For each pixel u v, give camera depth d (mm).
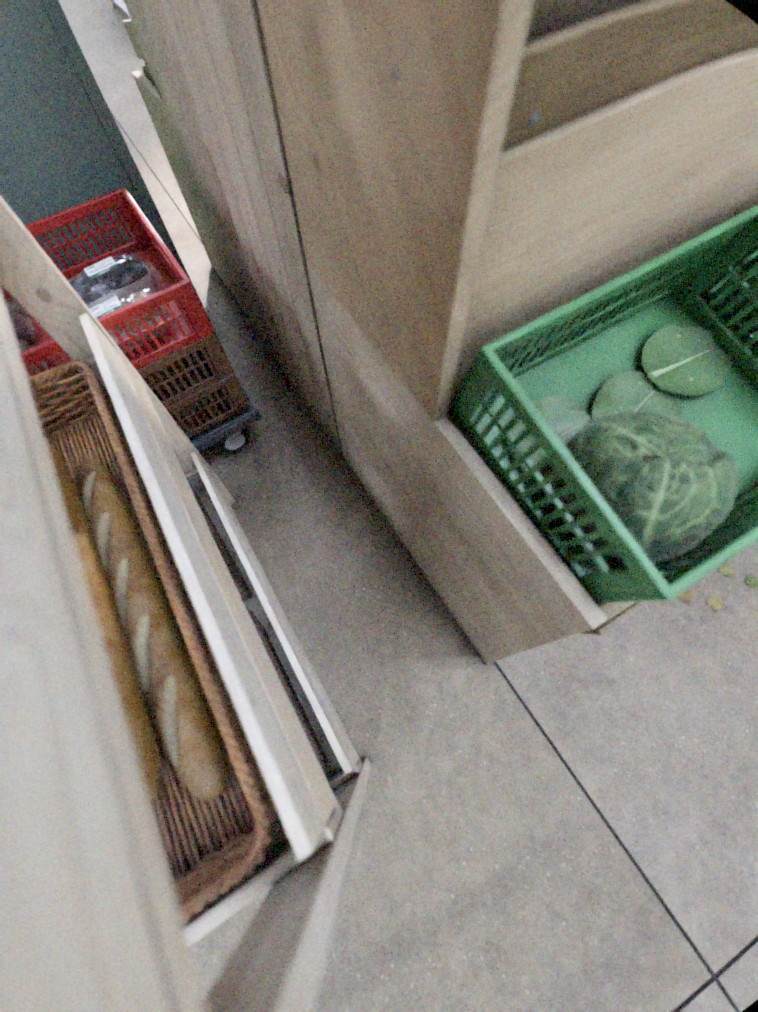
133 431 471
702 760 835
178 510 468
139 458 455
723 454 395
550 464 524
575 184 353
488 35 228
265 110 506
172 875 407
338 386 864
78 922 113
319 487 1161
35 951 99
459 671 935
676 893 755
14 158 852
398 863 797
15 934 97
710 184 457
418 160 322
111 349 596
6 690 129
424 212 347
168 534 413
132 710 409
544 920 751
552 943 738
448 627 978
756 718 860
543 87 273
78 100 835
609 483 403
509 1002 711
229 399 1031
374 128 350
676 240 514
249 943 256
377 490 1028
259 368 1367
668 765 835
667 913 745
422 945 747
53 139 859
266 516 1134
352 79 344
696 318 592
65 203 944
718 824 792
